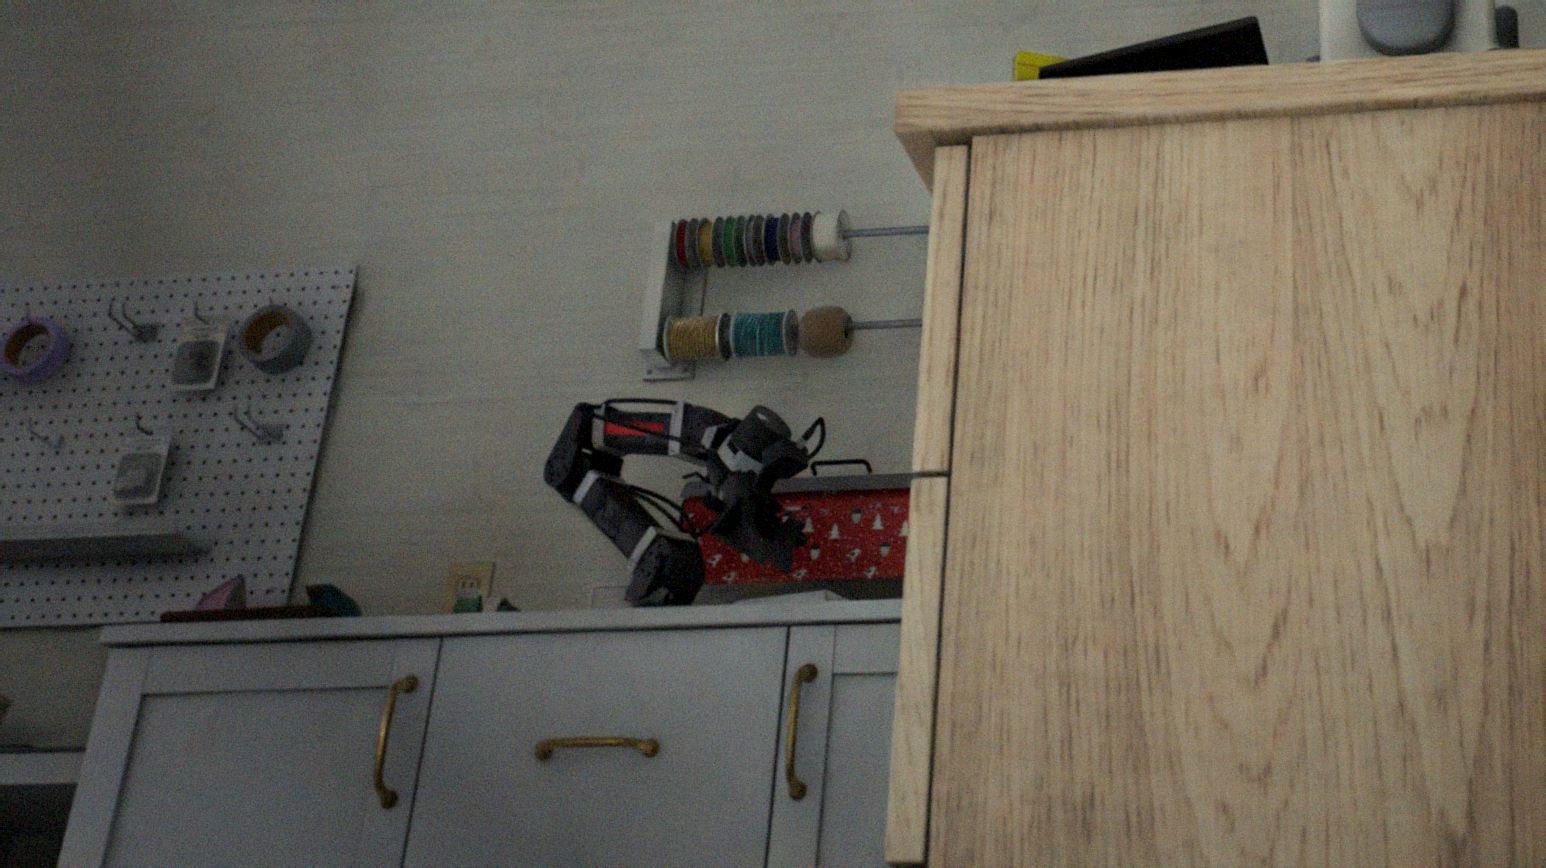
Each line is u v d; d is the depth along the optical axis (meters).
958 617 1.000
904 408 3.278
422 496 3.328
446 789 2.509
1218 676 0.969
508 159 3.604
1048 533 1.013
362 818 2.516
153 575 3.308
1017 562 1.008
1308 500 1.002
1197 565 0.995
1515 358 1.020
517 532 3.275
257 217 3.623
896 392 3.293
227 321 3.455
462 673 2.575
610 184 3.550
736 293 3.417
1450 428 1.008
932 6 3.624
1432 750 0.939
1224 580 0.989
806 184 3.494
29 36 3.885
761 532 2.798
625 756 2.496
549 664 2.564
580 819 2.469
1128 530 1.008
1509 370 1.017
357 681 2.590
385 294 3.513
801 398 3.312
